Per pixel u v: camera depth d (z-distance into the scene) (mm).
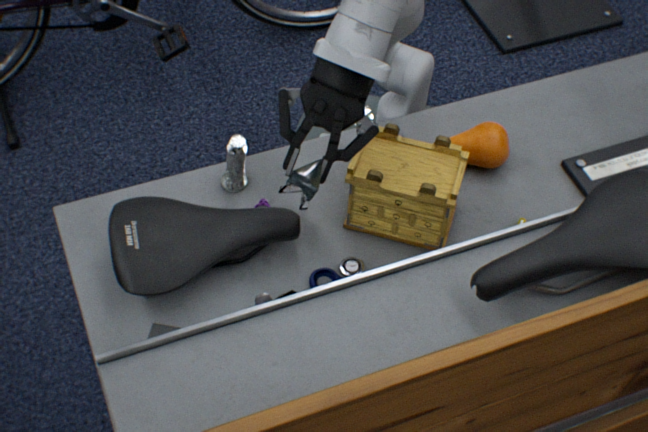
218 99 2530
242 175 1319
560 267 949
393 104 1795
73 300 2088
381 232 1278
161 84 2559
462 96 2578
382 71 1045
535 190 1354
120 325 1175
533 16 2788
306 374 916
